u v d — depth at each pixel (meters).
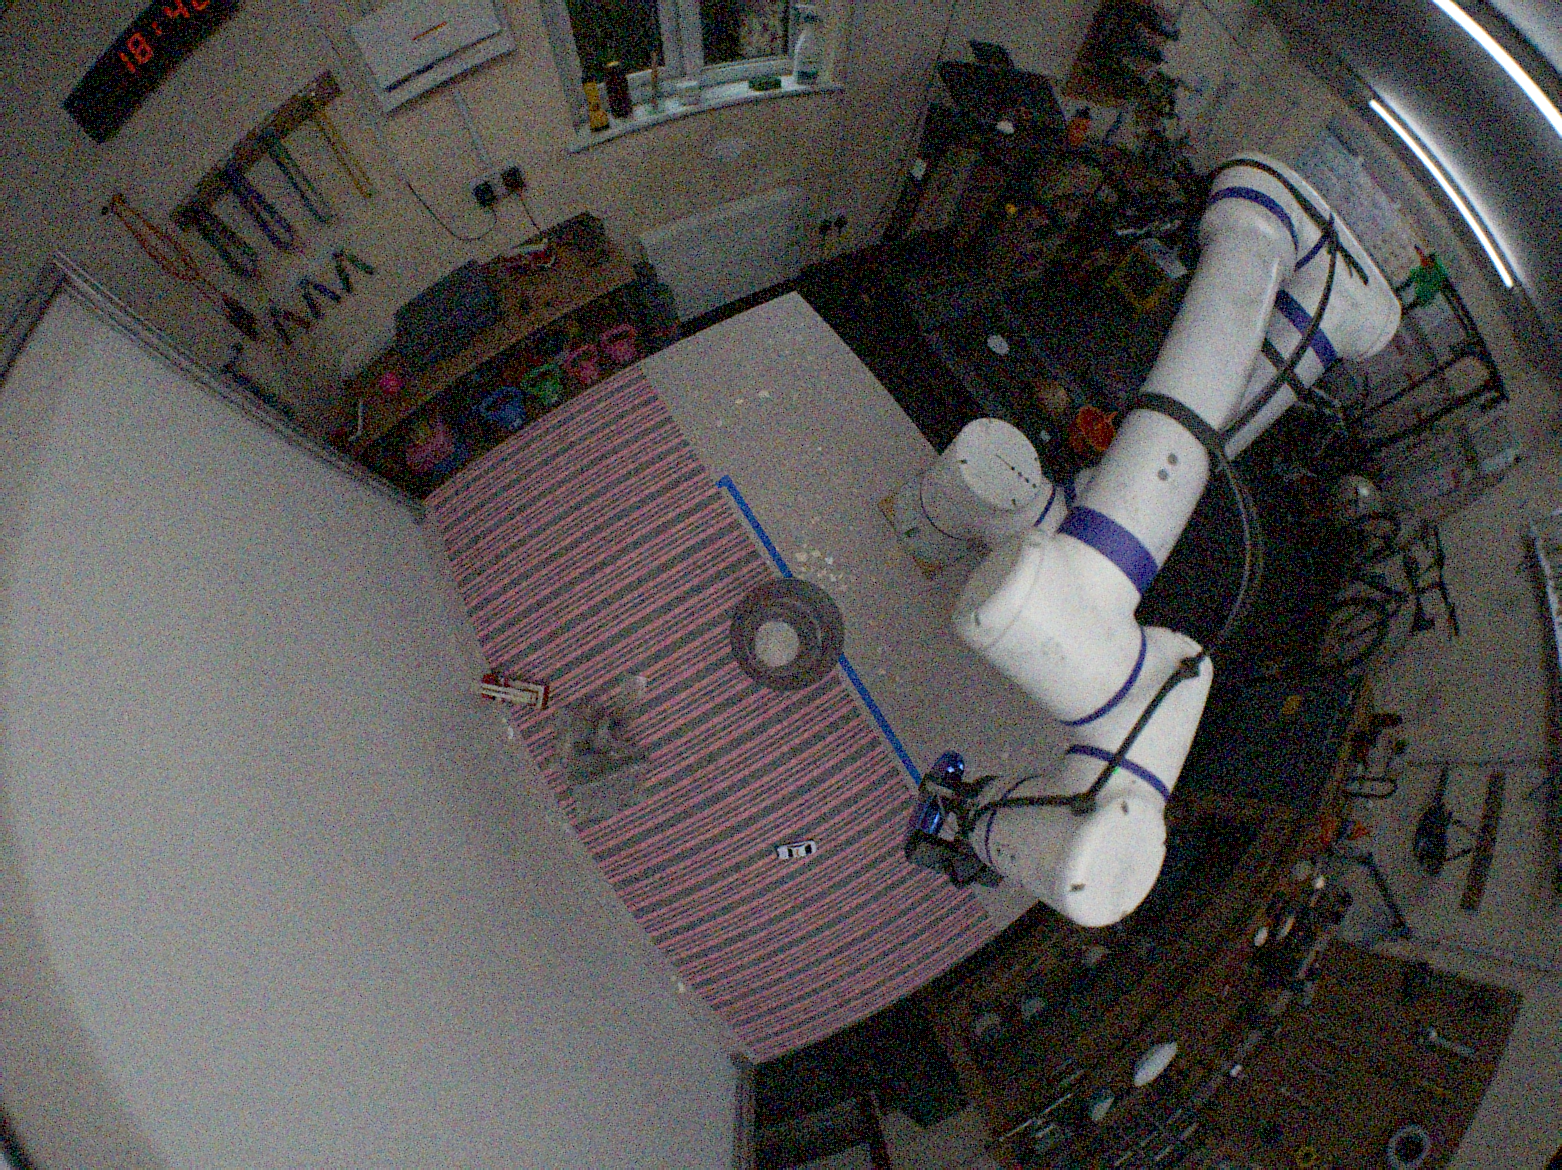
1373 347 0.129
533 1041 0.324
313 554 0.502
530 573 0.873
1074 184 1.243
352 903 0.269
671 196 1.155
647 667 0.829
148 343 0.178
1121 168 1.233
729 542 0.888
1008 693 0.812
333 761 0.371
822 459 0.932
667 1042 0.517
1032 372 1.713
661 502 0.908
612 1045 0.421
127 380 0.153
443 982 0.296
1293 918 0.407
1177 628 1.562
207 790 0.176
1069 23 0.671
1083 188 1.240
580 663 0.830
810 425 0.952
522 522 0.900
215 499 0.313
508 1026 0.316
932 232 1.880
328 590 0.510
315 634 0.444
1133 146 1.520
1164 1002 0.490
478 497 0.916
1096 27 0.649
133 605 0.155
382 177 0.586
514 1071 0.259
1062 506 0.586
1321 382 1.585
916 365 1.813
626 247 1.263
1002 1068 0.859
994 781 0.355
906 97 1.045
